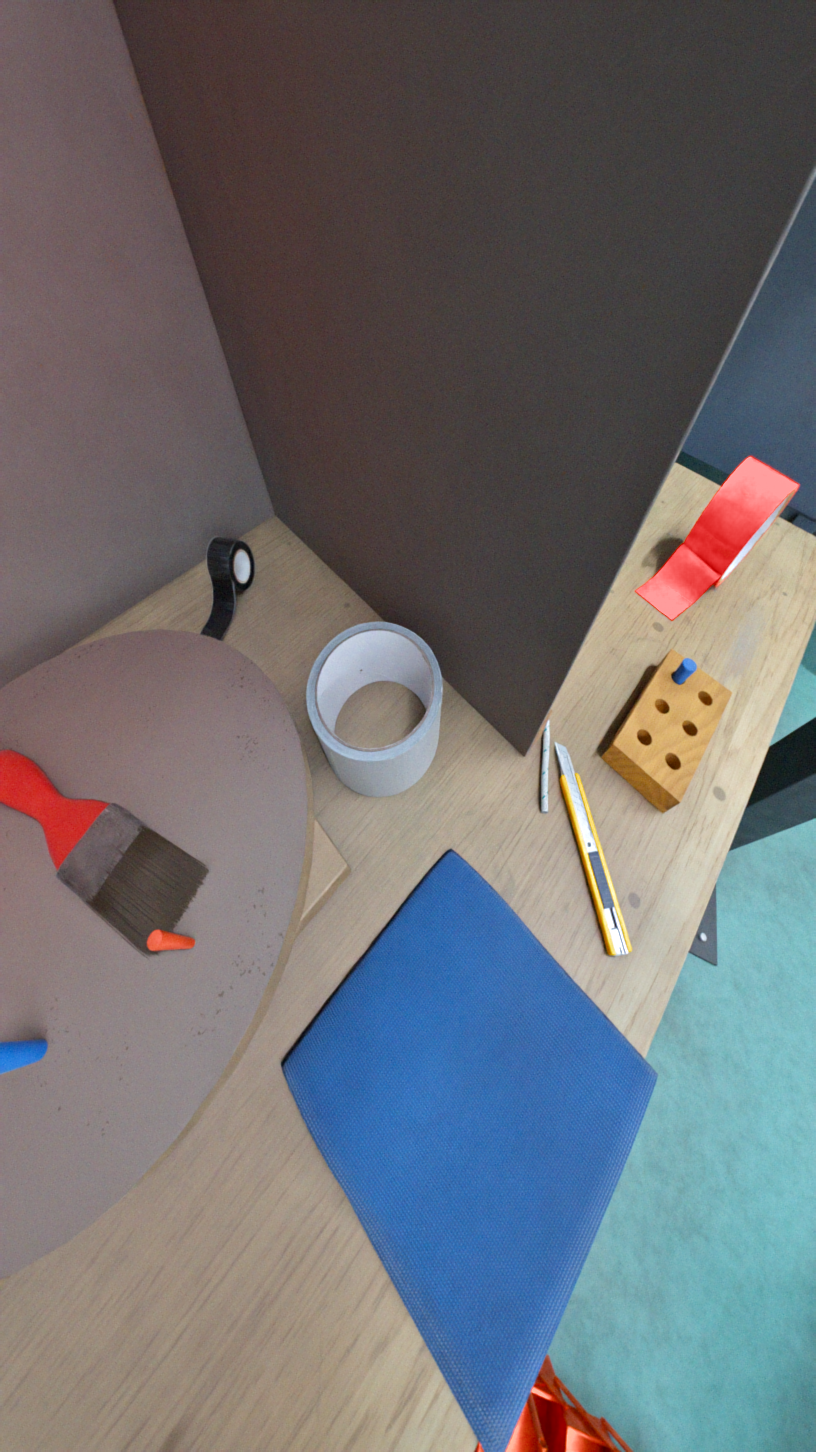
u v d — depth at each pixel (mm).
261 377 291
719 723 311
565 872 257
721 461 555
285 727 253
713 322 96
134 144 224
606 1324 726
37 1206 149
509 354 141
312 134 151
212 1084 169
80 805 215
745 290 89
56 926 197
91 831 206
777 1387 683
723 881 1113
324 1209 183
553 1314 163
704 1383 688
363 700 320
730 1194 809
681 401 110
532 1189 182
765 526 363
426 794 282
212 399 329
